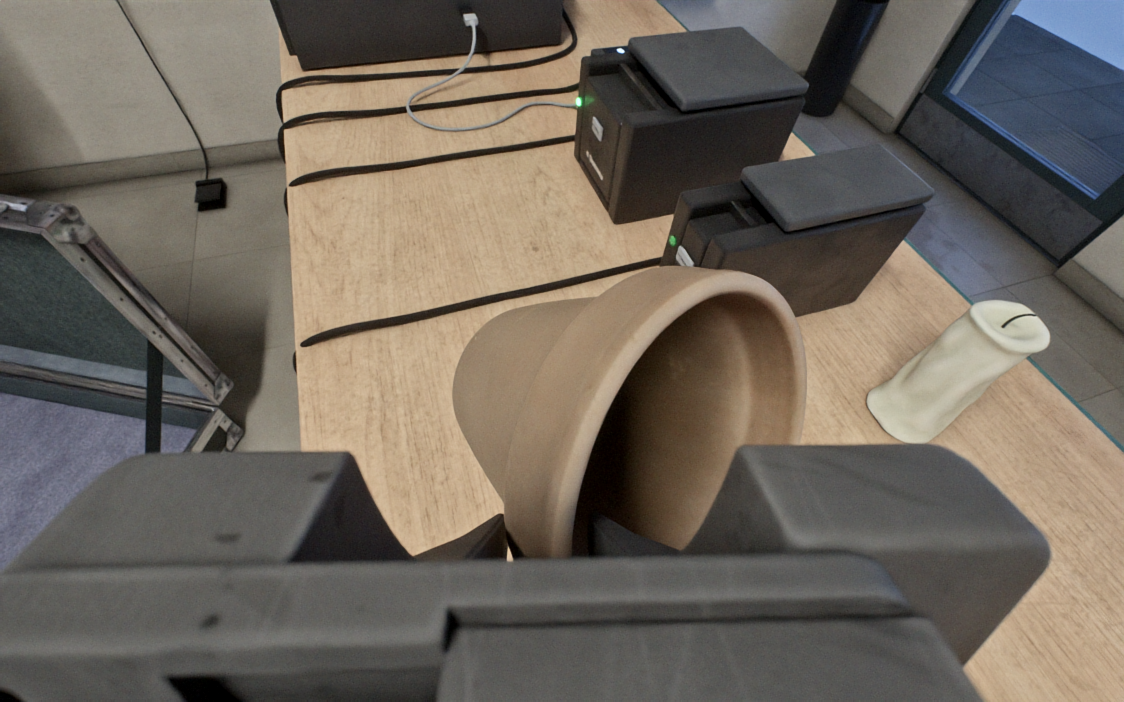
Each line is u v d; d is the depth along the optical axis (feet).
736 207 1.233
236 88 5.954
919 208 1.261
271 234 5.876
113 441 4.233
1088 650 1.029
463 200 1.742
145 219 5.910
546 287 1.501
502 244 1.626
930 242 6.413
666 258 1.399
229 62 5.732
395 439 1.216
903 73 7.373
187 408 4.071
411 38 2.203
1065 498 1.219
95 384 4.131
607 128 1.565
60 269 3.117
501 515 0.465
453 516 1.118
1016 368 1.442
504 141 1.959
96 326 3.636
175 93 5.798
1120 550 1.152
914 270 1.657
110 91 5.588
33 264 3.126
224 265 5.559
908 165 7.391
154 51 5.439
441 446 1.212
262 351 4.936
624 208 1.653
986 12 6.352
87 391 4.112
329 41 2.113
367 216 1.669
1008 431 1.320
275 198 6.243
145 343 3.717
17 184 5.971
